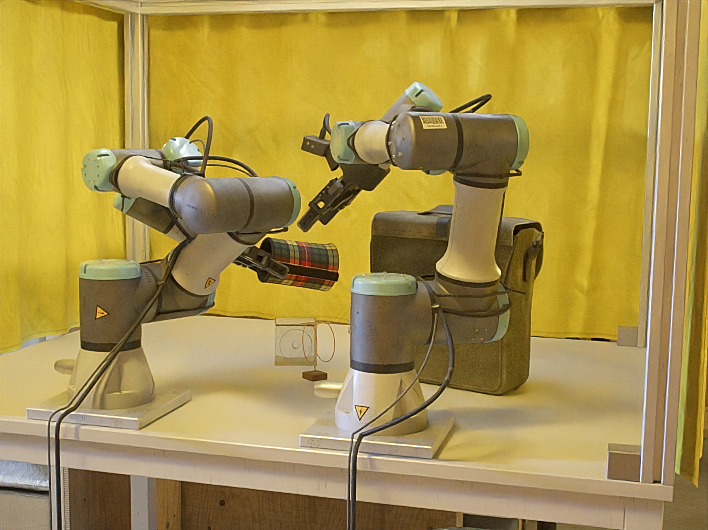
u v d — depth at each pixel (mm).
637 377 1779
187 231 1633
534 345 2051
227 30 2272
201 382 1696
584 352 1988
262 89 2269
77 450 1438
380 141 1386
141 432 1401
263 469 1363
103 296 1452
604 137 2082
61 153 2066
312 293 2291
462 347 1648
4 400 1558
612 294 2117
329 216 1733
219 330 2161
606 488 1232
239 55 2261
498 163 1321
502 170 1328
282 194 1427
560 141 2089
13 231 1905
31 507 2455
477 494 1287
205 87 2297
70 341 2019
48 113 2030
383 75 2172
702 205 1197
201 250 1490
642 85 2044
